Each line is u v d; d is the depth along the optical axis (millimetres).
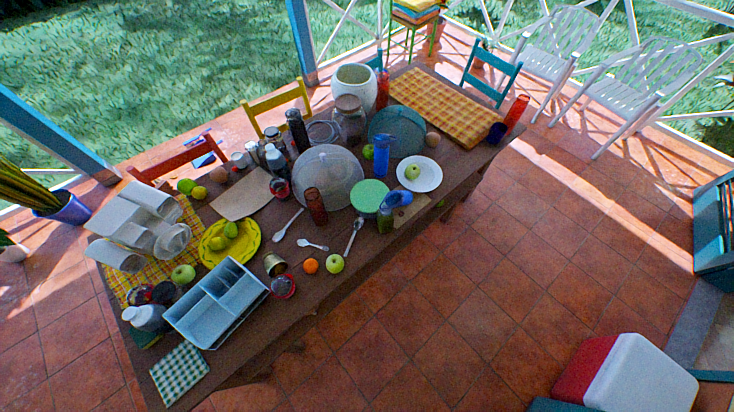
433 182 1269
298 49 2568
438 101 1597
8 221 2002
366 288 1776
